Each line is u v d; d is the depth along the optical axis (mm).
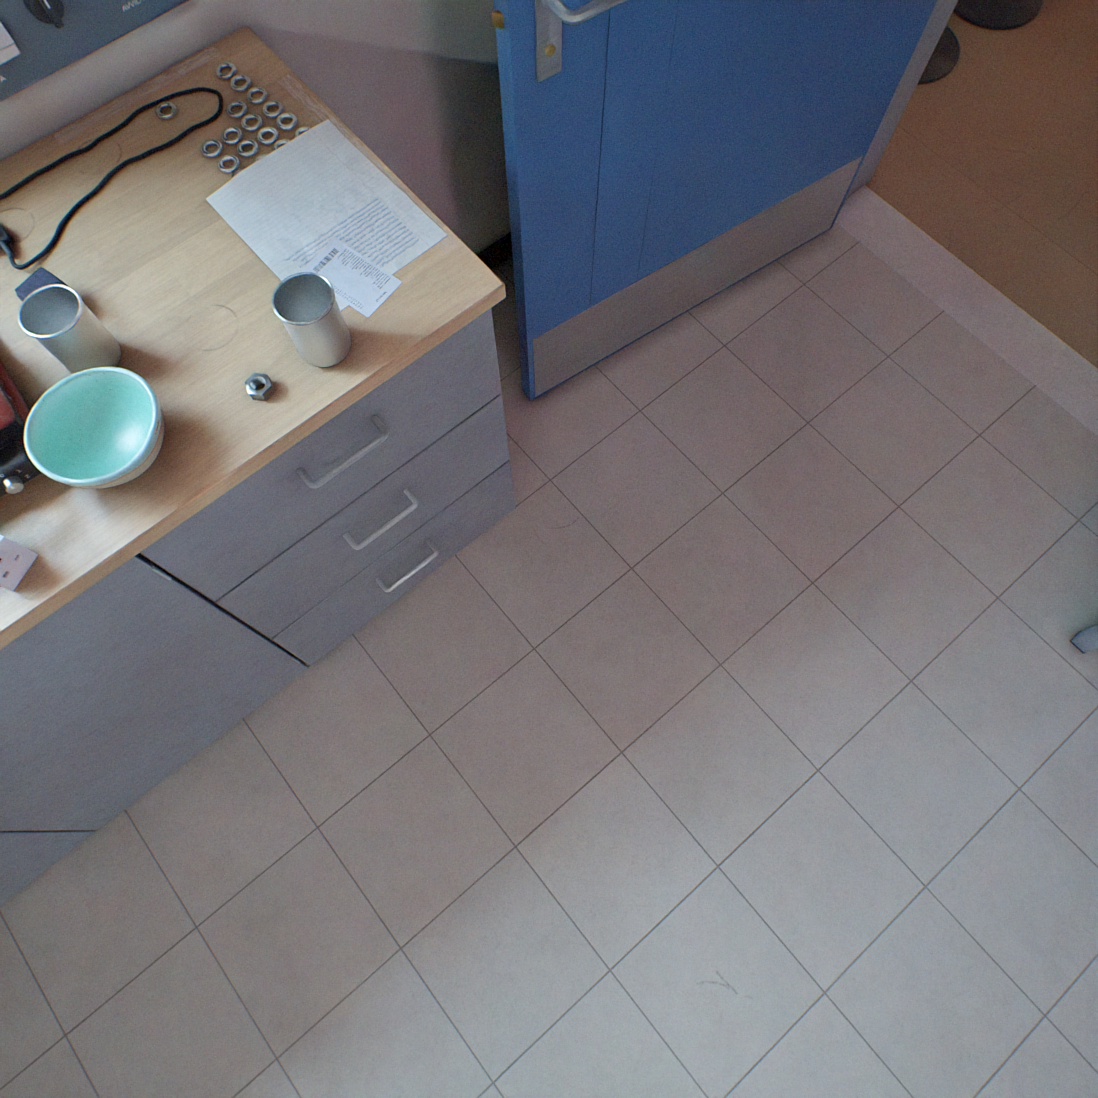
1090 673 1760
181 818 1686
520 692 1766
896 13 1538
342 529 1322
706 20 1266
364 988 1570
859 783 1688
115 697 1234
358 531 1367
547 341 1809
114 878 1647
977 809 1666
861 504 1908
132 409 976
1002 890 1612
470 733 1737
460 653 1799
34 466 942
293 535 1226
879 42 1585
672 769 1704
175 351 1031
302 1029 1547
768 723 1734
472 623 1822
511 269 2164
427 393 1176
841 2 1418
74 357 965
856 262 2153
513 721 1744
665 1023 1540
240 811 1689
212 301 1057
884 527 1887
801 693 1755
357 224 1094
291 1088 1513
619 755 1716
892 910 1602
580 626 1816
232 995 1569
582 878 1632
